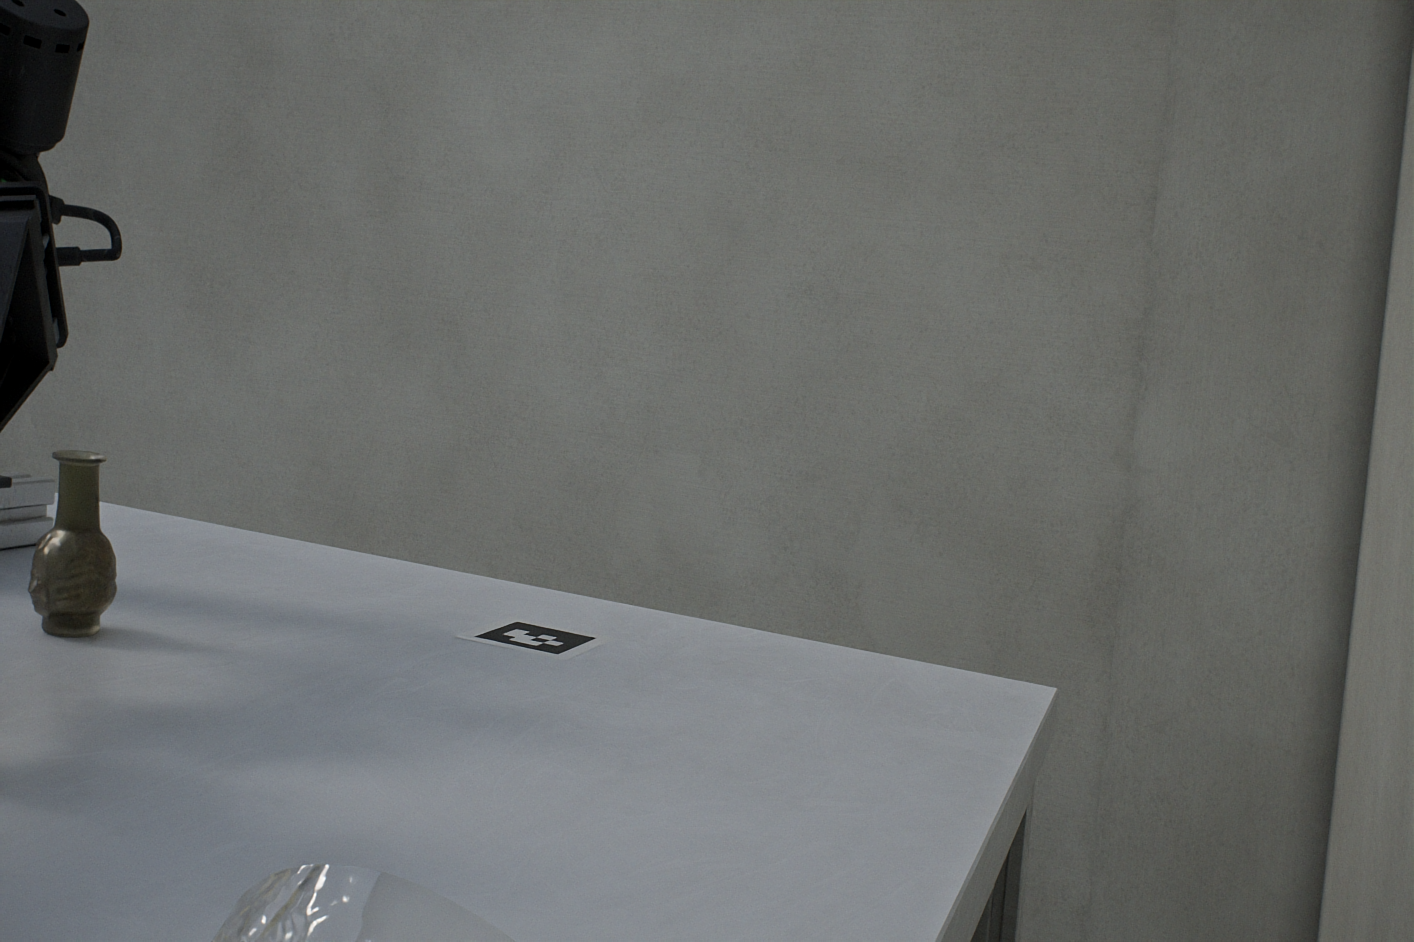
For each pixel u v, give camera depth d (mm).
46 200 738
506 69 1997
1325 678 1666
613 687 902
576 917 562
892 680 1009
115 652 846
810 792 746
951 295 1797
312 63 2104
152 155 2209
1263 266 1672
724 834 671
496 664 923
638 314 1943
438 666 901
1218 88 1682
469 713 811
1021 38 1756
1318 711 1670
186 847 583
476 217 2021
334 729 754
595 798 698
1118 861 1753
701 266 1909
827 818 710
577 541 1987
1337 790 1620
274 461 2153
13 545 1084
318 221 2111
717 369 1907
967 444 1797
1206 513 1704
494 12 2000
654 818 680
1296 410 1666
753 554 1899
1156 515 1723
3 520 1082
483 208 2017
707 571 1923
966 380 1795
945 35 1788
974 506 1797
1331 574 1659
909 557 1828
